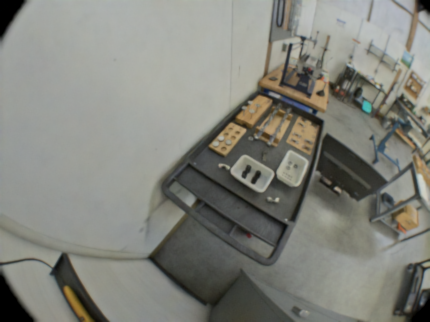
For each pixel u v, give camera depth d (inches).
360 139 79.67
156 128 21.65
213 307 30.13
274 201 26.25
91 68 9.06
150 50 13.69
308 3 53.04
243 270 37.97
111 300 11.16
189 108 26.09
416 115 55.90
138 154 20.73
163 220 37.66
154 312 15.64
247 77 39.39
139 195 24.82
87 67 8.62
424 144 58.94
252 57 35.49
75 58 6.95
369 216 47.03
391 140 81.46
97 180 15.48
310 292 32.78
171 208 38.67
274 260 18.32
